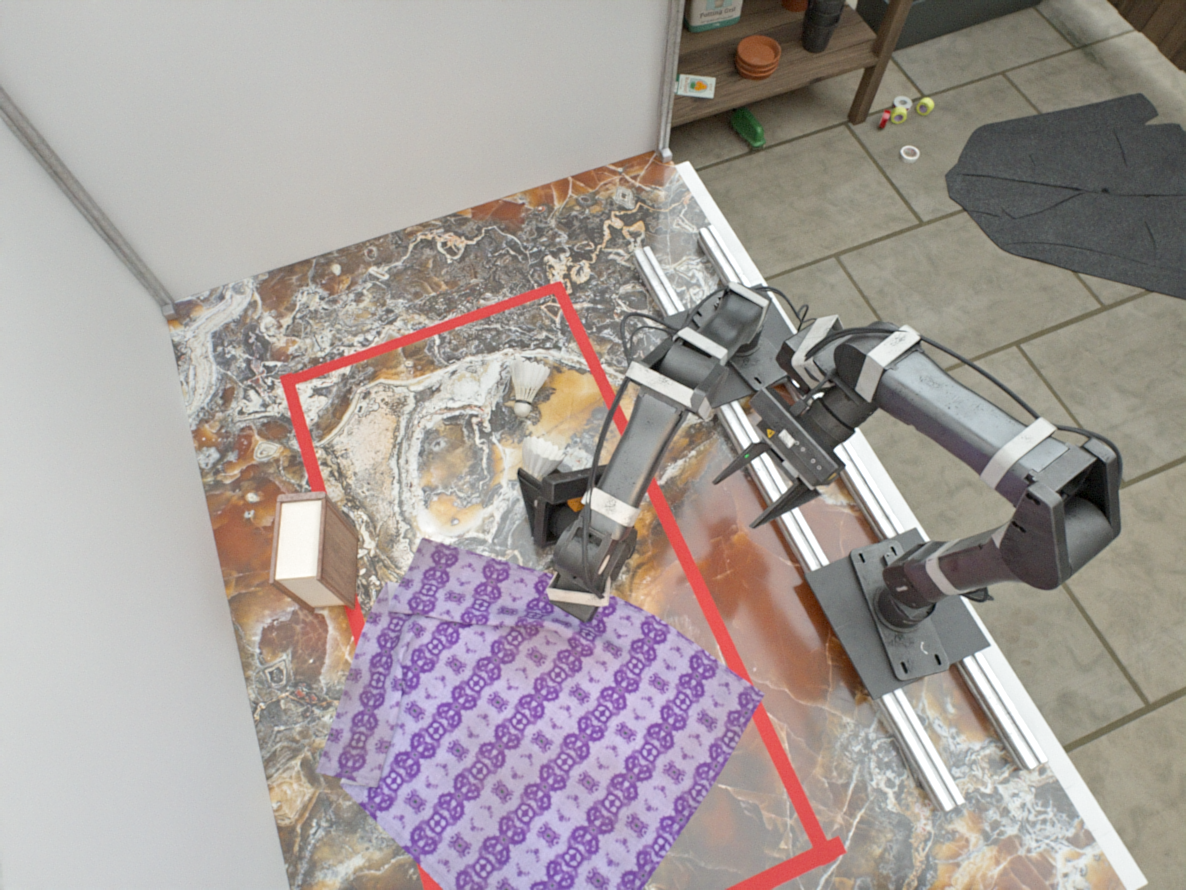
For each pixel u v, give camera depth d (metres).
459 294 1.356
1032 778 1.014
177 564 0.995
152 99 1.043
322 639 1.099
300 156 1.207
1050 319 2.179
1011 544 0.723
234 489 1.199
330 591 1.023
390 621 1.108
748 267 1.381
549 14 1.166
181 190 1.177
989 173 2.402
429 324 1.330
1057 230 2.308
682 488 1.195
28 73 0.957
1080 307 2.196
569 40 1.218
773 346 1.263
